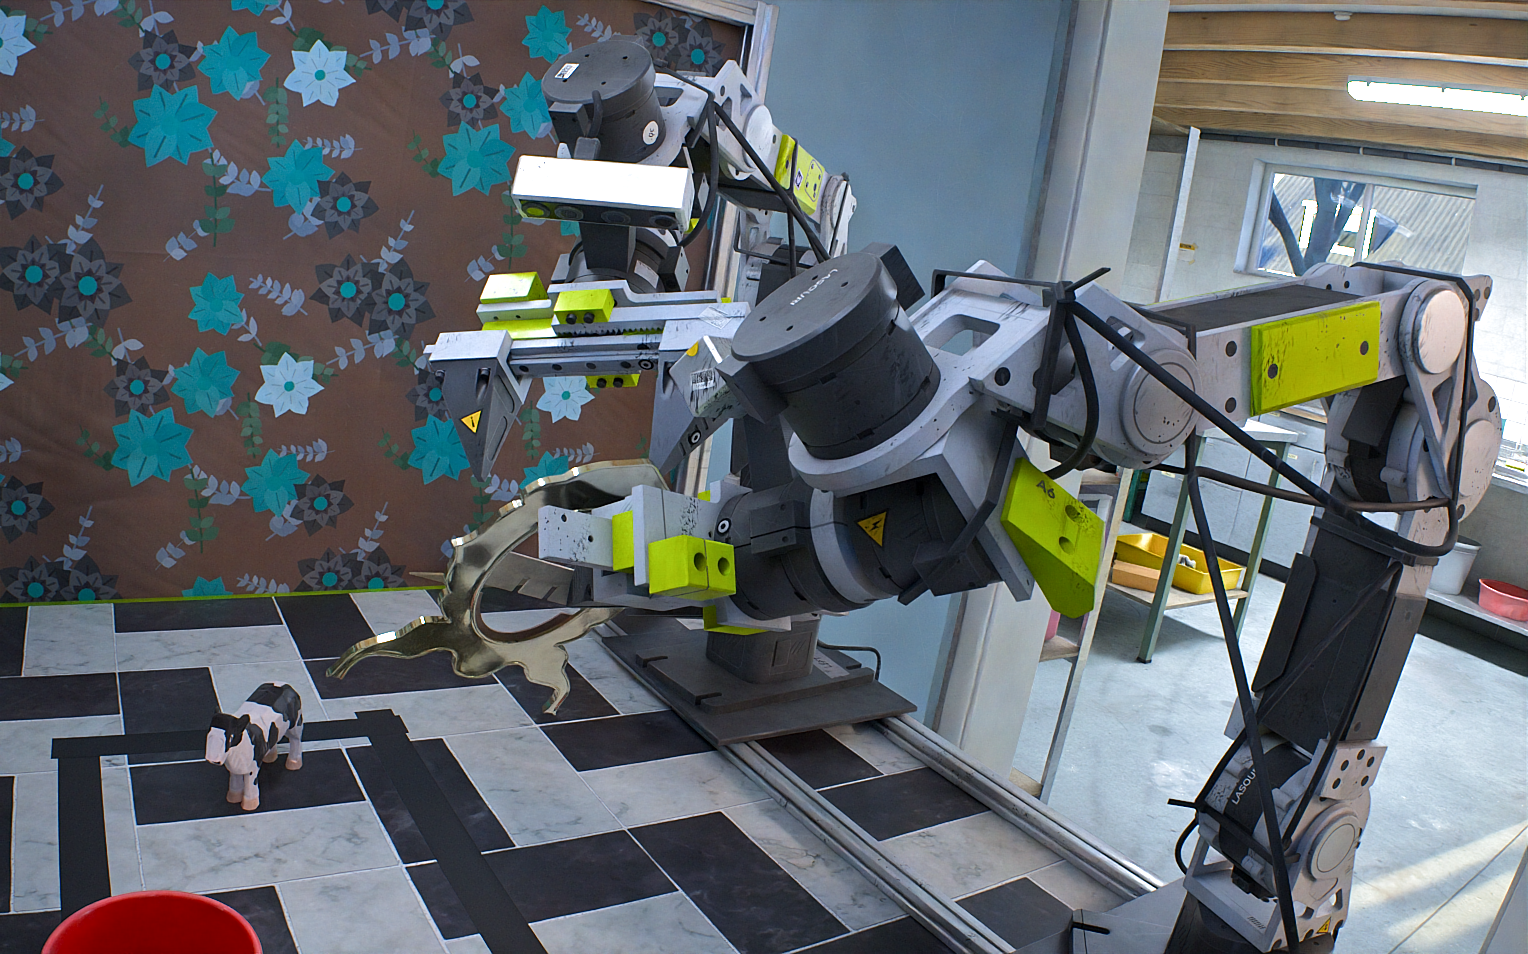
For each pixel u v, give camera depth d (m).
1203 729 3.185
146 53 0.854
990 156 1.686
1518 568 4.657
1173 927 0.698
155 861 0.619
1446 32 3.254
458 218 1.080
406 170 1.033
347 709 0.877
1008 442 0.389
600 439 1.253
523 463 1.206
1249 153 5.840
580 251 0.588
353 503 1.104
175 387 0.963
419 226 1.059
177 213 0.917
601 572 0.446
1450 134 4.771
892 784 0.914
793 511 0.416
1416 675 4.015
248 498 1.037
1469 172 4.767
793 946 0.671
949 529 0.383
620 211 0.525
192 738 0.775
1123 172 1.731
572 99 0.536
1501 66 3.578
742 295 0.871
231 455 1.014
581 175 0.523
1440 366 0.458
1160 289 2.183
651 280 0.579
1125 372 0.386
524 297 0.574
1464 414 0.470
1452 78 3.759
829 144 1.885
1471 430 0.482
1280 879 0.354
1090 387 0.373
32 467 0.900
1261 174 5.900
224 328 0.975
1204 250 6.139
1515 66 3.531
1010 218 1.676
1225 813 0.569
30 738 0.715
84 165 0.853
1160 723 3.190
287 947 0.575
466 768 0.822
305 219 0.990
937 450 0.363
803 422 0.373
